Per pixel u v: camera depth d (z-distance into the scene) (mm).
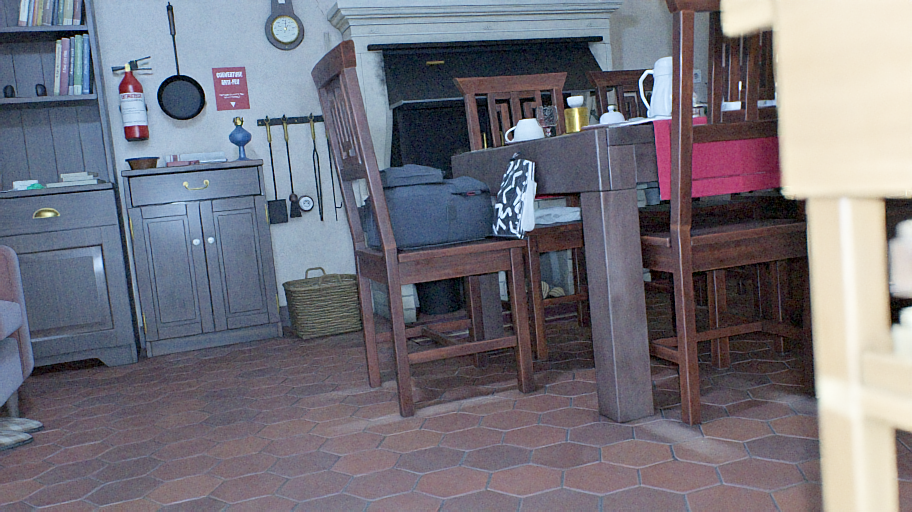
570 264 4058
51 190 3278
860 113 415
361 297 2565
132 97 3622
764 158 2102
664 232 2058
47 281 3302
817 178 448
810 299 2023
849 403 487
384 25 3905
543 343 2744
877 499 494
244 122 3909
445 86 3841
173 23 3714
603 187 1947
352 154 2330
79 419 2581
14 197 3238
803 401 2034
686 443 1819
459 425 2119
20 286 2617
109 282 3383
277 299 3696
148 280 3508
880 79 401
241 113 3901
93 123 3667
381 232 2175
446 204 2318
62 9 3440
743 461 1679
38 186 3452
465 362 2843
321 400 2517
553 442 1914
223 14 3847
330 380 2772
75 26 3410
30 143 3583
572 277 4069
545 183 2227
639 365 2013
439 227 2320
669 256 1930
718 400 2113
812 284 2018
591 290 2053
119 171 3727
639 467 1705
